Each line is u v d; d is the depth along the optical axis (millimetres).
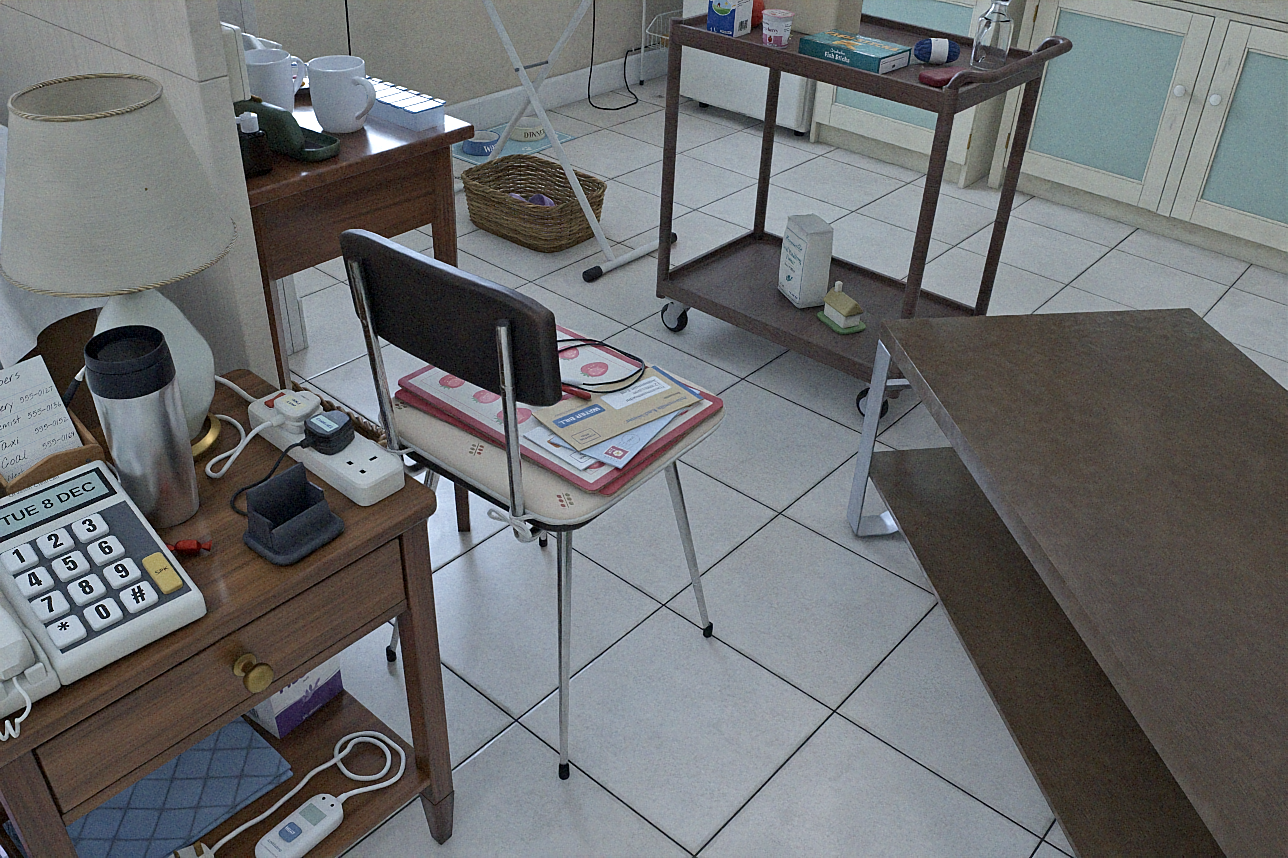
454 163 3627
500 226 3119
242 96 1280
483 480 1400
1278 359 2726
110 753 973
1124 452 1558
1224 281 3101
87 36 1344
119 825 1298
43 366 1119
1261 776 1078
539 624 1848
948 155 3573
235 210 1303
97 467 1057
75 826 1293
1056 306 2919
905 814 1554
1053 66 3339
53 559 972
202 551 1073
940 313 2583
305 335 2567
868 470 1975
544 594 1910
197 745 1405
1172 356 1802
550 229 3016
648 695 1726
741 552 2025
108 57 1328
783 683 1757
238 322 1378
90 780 967
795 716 1700
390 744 1428
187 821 1306
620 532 2060
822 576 1977
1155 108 3188
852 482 2220
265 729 1444
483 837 1497
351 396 2417
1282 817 1037
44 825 941
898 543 2063
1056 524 1412
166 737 1018
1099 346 1820
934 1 3396
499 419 1488
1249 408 1673
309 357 2550
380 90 1652
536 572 1957
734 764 1619
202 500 1140
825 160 3785
